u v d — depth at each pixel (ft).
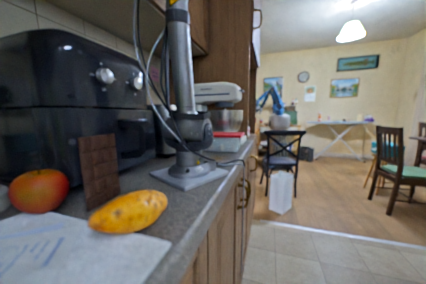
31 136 1.079
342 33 8.002
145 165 1.813
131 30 2.500
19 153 1.150
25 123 1.078
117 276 0.544
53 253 0.634
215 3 3.383
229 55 3.452
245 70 3.400
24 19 1.693
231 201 1.991
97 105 1.162
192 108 1.353
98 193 0.993
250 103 5.285
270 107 15.328
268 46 13.064
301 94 14.403
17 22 1.648
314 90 14.046
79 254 0.633
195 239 0.806
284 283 3.684
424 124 8.194
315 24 9.900
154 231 0.778
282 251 4.553
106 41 2.532
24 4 1.688
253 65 4.731
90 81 1.114
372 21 9.621
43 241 0.691
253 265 4.144
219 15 3.394
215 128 2.921
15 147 1.154
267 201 7.194
